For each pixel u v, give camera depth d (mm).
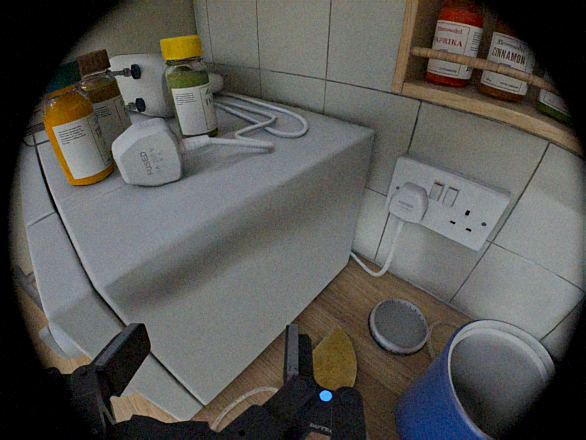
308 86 404
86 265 140
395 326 395
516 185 278
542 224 276
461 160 310
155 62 277
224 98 418
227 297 230
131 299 151
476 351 264
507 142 264
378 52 308
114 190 200
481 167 297
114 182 209
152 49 464
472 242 325
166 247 156
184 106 244
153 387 204
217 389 299
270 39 402
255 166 233
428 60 256
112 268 138
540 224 278
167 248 157
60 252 148
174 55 214
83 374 97
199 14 473
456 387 319
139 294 154
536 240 289
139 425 81
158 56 288
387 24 283
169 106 308
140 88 302
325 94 392
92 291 130
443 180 312
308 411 95
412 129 332
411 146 345
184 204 186
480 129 277
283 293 319
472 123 280
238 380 336
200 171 224
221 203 188
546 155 241
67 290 127
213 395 298
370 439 284
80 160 187
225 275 214
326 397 99
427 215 351
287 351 120
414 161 332
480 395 286
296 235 277
